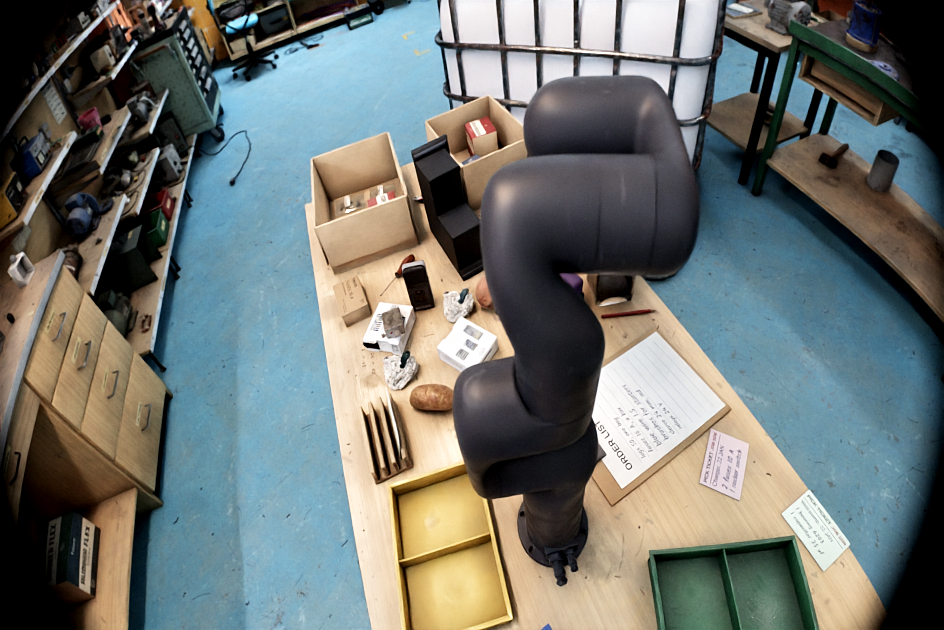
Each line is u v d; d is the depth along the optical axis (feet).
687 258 1.075
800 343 5.984
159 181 10.571
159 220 8.921
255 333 7.802
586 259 1.104
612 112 1.260
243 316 8.124
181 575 5.327
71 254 6.372
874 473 4.717
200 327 8.137
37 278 4.848
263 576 5.219
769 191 7.999
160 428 6.447
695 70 5.004
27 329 4.243
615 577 2.274
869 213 6.293
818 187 6.816
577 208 1.052
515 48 5.694
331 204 4.791
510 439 1.436
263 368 7.274
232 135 13.227
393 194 4.182
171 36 10.820
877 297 6.190
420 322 3.576
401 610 2.219
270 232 9.632
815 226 7.285
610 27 5.091
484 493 1.721
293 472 6.040
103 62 8.999
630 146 1.279
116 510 5.350
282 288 8.424
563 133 1.304
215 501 5.922
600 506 2.512
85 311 5.438
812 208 7.562
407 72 13.797
